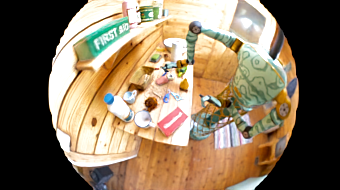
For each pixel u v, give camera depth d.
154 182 0.651
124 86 0.536
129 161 0.781
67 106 0.126
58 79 0.073
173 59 0.770
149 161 0.828
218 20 0.765
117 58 0.397
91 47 0.122
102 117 0.341
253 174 0.504
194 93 1.496
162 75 0.677
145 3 0.408
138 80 0.630
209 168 0.786
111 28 0.160
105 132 0.358
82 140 0.179
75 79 0.164
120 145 0.514
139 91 0.587
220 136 1.060
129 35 0.241
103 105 0.348
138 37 0.542
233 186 0.446
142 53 0.693
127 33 0.247
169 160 0.862
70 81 0.138
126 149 0.608
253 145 0.901
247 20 0.980
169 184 0.650
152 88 0.611
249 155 0.803
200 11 0.730
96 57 0.150
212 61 1.357
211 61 1.362
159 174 0.733
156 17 0.454
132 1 0.195
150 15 0.383
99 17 0.160
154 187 0.600
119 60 0.420
